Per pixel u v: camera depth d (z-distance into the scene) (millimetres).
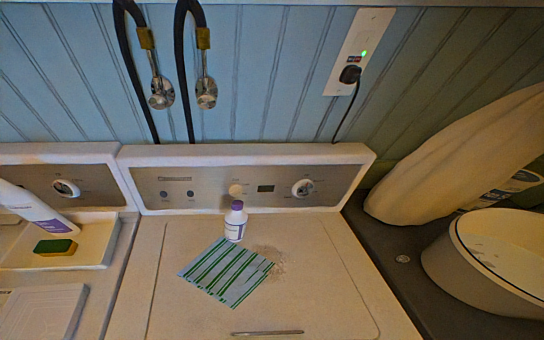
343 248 469
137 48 314
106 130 436
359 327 347
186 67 338
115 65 334
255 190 482
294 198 508
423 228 514
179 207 519
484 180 353
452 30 307
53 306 344
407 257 434
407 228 513
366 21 293
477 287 327
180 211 532
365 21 293
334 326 348
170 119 419
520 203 572
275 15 286
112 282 407
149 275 418
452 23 300
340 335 338
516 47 329
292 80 361
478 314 369
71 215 479
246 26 295
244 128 443
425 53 332
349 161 428
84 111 398
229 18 287
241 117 420
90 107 392
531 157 316
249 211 541
